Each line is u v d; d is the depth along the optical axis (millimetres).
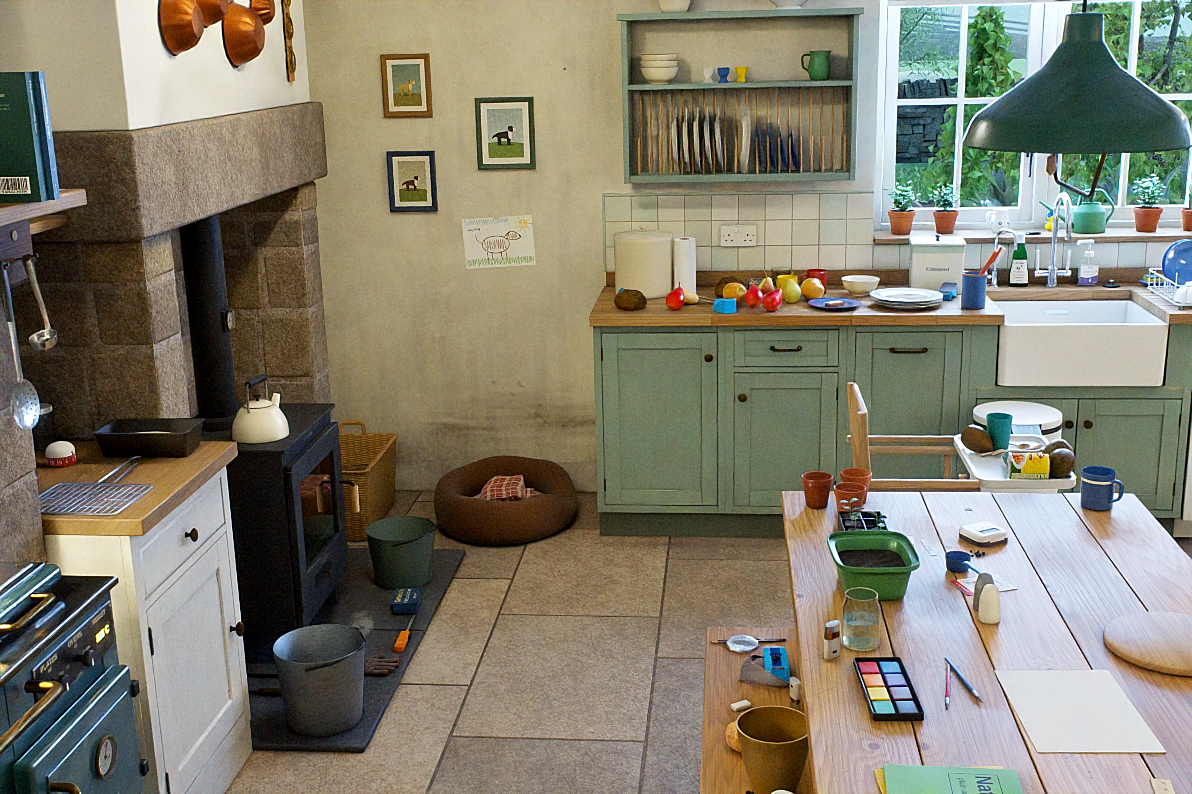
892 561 2909
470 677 4173
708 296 5344
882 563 2894
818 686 2469
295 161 4540
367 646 4360
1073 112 2131
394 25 5440
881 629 2698
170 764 3202
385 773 3636
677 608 4640
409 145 5559
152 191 3414
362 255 5697
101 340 3512
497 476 5607
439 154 5555
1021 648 2600
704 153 5239
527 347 5731
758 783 2612
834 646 2571
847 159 5297
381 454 5452
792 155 5214
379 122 5546
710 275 5554
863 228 5460
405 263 5687
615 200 5527
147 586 3074
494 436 5846
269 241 4743
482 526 5193
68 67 3328
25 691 2373
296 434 4213
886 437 4005
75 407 3563
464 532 5238
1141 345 4861
